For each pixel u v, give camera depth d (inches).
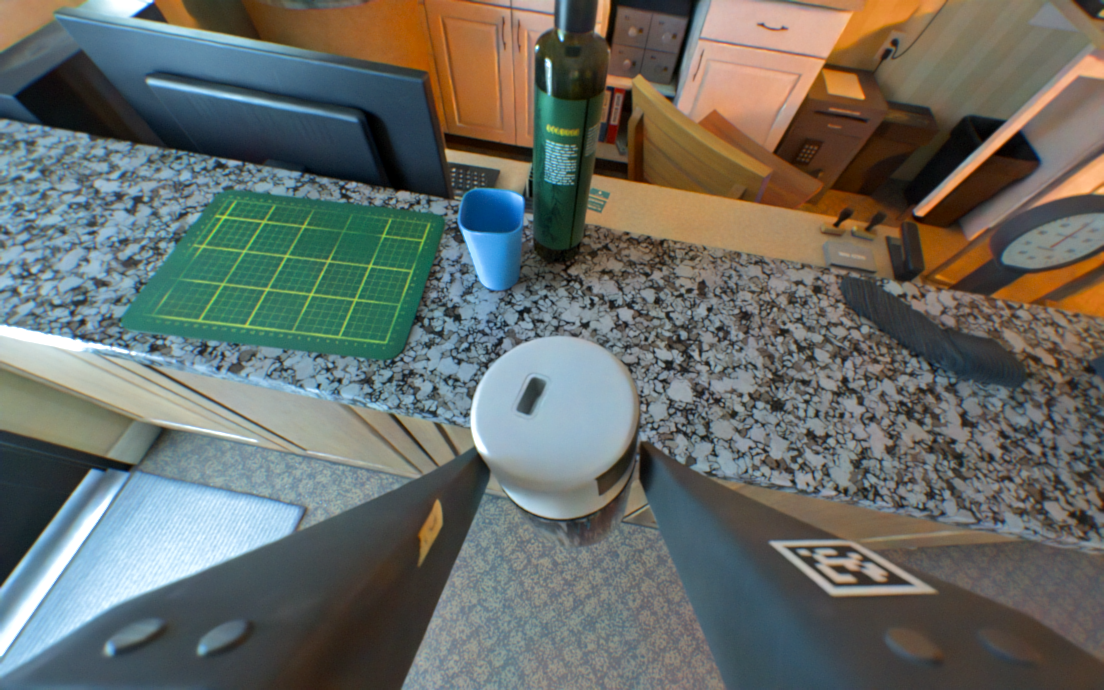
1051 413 17.02
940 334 18.44
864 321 18.83
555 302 18.24
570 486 4.50
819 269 20.29
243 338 16.22
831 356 17.74
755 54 63.19
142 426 52.62
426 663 44.66
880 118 70.78
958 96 78.05
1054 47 69.51
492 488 46.09
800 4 57.28
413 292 17.87
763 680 2.11
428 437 30.52
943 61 73.88
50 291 16.87
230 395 30.61
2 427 39.70
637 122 56.43
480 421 5.01
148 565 47.35
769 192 64.13
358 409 27.29
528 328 17.46
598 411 4.94
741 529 2.79
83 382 36.56
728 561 2.59
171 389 32.40
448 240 19.68
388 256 18.79
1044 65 71.79
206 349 16.01
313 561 2.36
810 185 62.42
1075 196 32.81
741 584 2.39
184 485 51.78
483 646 45.73
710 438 15.51
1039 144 74.38
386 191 21.09
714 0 58.49
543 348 5.55
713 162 49.81
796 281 19.80
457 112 80.73
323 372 15.85
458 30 67.90
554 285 18.72
